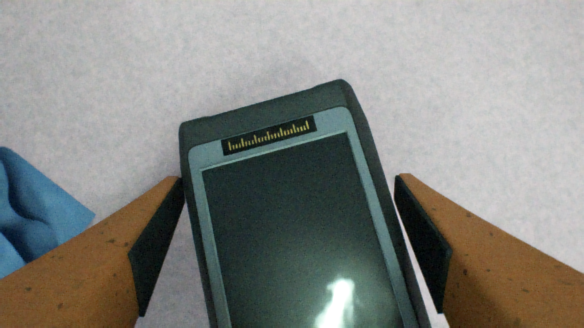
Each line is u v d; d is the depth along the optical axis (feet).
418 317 0.344
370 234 0.368
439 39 1.001
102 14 0.988
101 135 0.946
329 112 0.393
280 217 0.381
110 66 0.970
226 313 0.360
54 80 0.962
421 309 0.353
